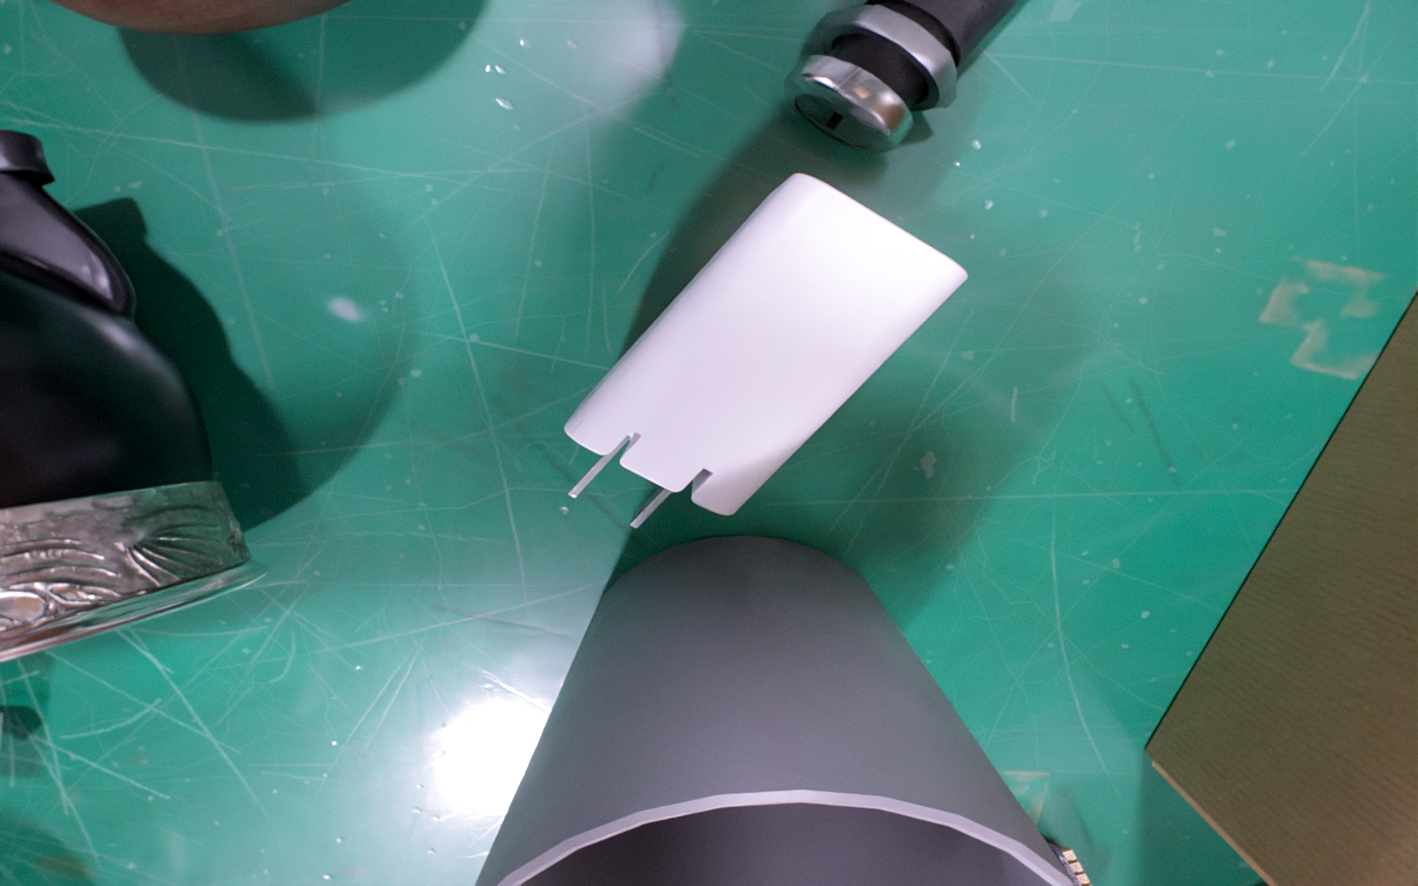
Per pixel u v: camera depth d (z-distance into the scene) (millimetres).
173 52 146
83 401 110
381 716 189
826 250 104
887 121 132
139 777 191
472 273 159
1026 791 201
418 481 172
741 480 113
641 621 136
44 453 104
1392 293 167
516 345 164
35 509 102
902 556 181
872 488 176
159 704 186
